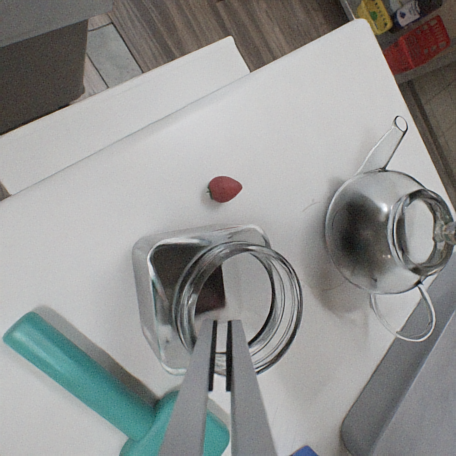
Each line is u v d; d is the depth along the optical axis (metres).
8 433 0.232
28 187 0.256
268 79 0.349
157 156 0.291
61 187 0.257
